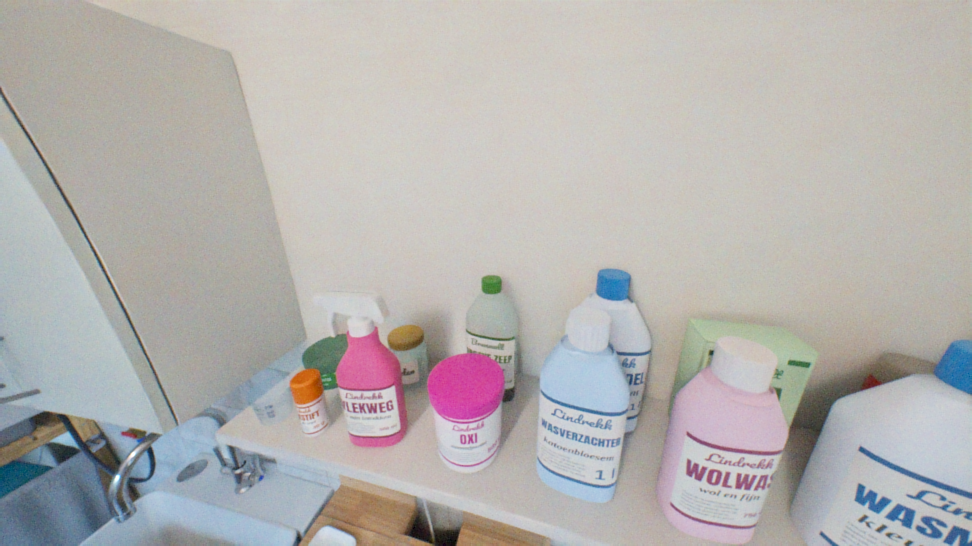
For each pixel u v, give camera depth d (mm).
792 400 397
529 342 577
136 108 436
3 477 1167
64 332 459
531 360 589
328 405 538
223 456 925
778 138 384
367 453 449
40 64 370
